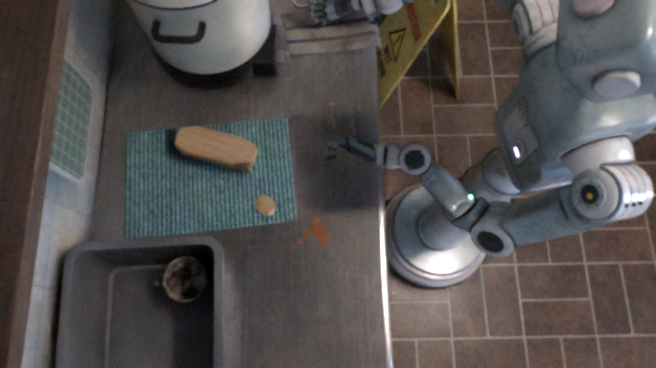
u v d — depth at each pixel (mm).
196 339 955
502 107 940
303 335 961
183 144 1011
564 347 1813
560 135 726
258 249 1006
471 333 1827
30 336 797
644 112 698
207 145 1011
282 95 1099
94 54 1044
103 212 1028
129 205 1027
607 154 701
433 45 2149
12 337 425
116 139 1071
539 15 774
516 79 2105
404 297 1862
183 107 1091
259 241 1011
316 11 1079
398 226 1780
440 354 1807
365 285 987
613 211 695
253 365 947
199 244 880
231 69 1035
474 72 2114
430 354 1807
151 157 1056
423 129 2044
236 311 974
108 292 975
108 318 964
